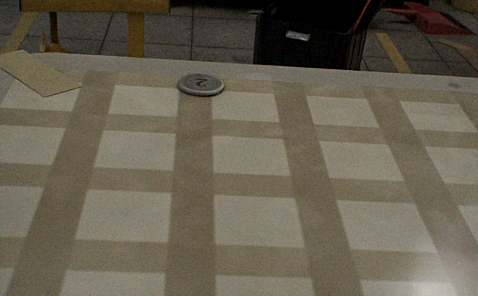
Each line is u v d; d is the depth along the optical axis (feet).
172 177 0.962
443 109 1.233
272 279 0.793
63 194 0.904
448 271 0.833
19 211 0.864
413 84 1.321
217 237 0.853
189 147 1.039
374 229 0.896
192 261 0.809
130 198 0.909
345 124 1.149
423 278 0.818
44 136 1.030
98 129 1.063
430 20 9.397
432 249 0.869
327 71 1.340
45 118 1.079
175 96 1.186
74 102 1.134
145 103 1.153
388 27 9.033
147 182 0.946
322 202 0.940
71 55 1.301
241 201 0.926
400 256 0.851
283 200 0.936
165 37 8.045
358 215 0.920
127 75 1.243
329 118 1.163
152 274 0.783
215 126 1.104
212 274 0.792
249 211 0.907
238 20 8.771
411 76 1.354
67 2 5.562
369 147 1.087
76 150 1.003
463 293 0.800
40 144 1.009
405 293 0.792
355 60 6.832
